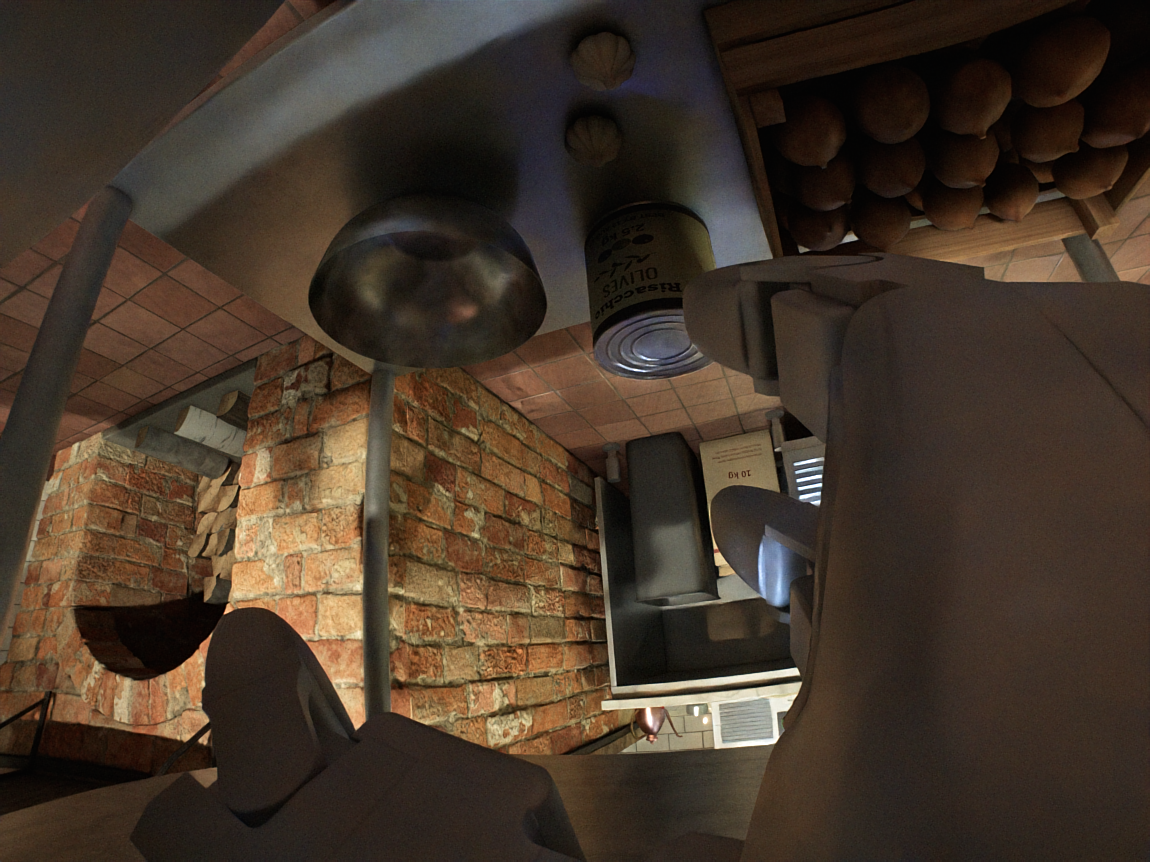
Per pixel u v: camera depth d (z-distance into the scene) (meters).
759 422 1.997
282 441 1.172
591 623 2.001
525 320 0.682
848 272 0.078
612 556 1.974
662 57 0.446
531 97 0.481
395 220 0.492
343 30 0.386
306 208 0.576
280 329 1.213
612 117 0.511
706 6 0.396
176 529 1.803
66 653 1.305
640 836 0.345
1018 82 0.356
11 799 0.990
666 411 1.851
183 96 0.073
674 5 0.395
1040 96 0.348
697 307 0.126
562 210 0.634
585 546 2.109
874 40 0.326
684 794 0.447
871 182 0.452
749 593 2.368
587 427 1.924
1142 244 1.051
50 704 1.279
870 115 0.381
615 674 1.779
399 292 0.697
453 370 1.431
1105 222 0.462
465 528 1.352
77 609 1.387
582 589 1.996
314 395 1.176
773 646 2.264
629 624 2.013
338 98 0.449
